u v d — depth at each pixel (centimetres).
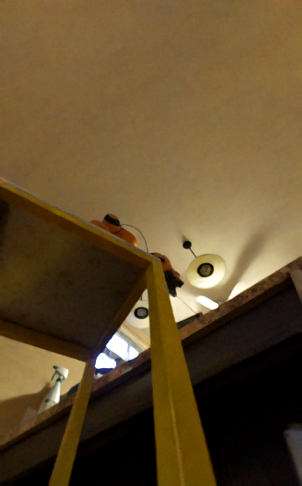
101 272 47.3
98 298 50.7
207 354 45.3
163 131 161.6
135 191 181.7
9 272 46.2
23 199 36.1
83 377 50.4
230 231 203.7
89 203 184.5
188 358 48.0
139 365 54.3
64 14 129.7
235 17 134.1
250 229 203.8
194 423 15.0
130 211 189.7
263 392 53.2
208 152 170.1
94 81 145.6
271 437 45.8
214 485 12.1
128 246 43.6
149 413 45.3
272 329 39.7
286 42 140.9
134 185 179.3
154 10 130.8
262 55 143.4
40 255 44.6
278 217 199.3
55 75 143.1
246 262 221.3
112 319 52.7
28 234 42.3
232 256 217.0
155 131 161.4
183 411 15.4
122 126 158.8
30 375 115.4
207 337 48.9
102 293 50.1
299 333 35.6
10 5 126.9
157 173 175.7
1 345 112.9
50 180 174.1
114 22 132.4
